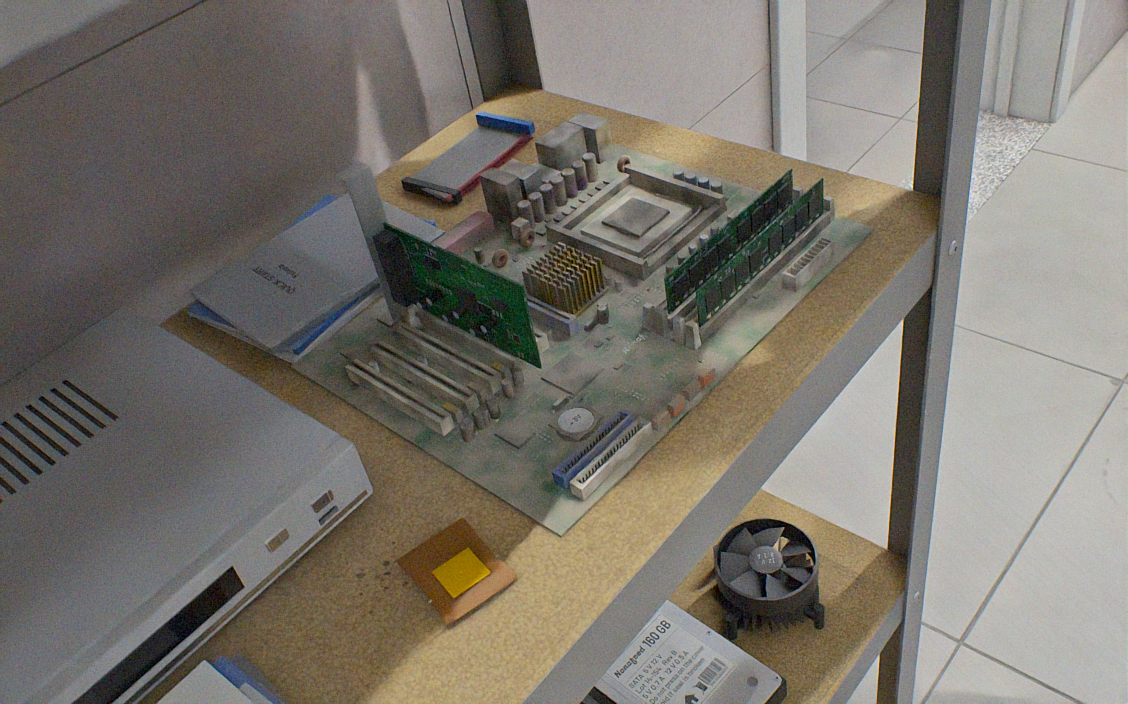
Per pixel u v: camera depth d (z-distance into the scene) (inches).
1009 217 84.16
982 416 69.28
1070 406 68.77
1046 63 89.87
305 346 26.93
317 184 34.35
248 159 32.04
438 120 37.48
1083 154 88.86
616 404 23.93
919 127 27.18
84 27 27.00
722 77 50.60
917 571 36.85
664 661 34.17
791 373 23.94
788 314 25.44
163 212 30.46
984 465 66.28
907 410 33.55
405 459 23.78
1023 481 64.92
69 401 24.37
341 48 33.26
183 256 31.46
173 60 29.13
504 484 22.65
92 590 19.90
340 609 20.96
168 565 20.08
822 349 24.36
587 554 21.04
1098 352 71.91
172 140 29.92
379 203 25.38
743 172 30.24
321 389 26.01
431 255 24.93
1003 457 66.52
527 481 22.61
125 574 20.08
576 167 30.18
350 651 20.18
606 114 33.88
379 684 19.55
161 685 20.26
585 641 19.90
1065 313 75.18
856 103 100.35
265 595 21.50
